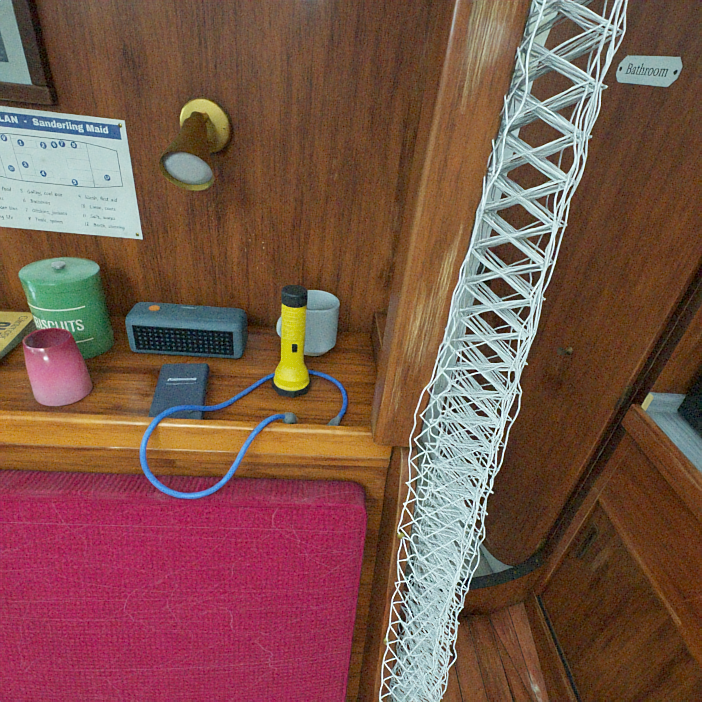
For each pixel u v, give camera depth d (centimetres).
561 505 123.6
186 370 65.5
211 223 71.9
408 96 63.4
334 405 65.8
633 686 98.0
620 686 101.8
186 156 53.9
